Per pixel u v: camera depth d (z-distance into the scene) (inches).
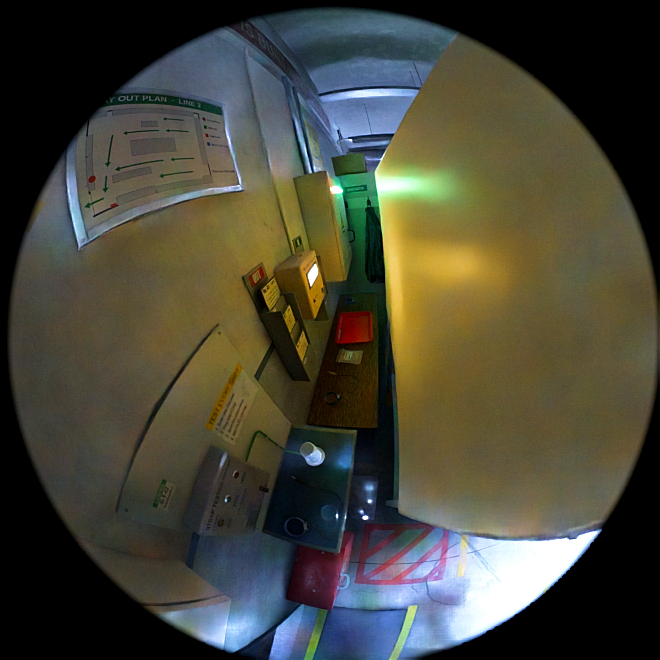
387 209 20.20
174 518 5.51
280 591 10.74
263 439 18.54
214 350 13.18
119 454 4.22
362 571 22.49
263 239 20.46
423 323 10.86
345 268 39.51
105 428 3.88
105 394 4.43
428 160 4.82
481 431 3.77
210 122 6.99
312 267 25.91
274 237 22.97
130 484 3.86
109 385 4.80
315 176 26.16
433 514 5.51
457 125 2.03
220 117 7.61
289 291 24.42
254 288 19.00
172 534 4.71
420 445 10.54
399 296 20.65
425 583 14.69
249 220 17.31
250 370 18.52
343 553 17.64
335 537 12.98
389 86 24.78
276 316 19.92
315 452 19.19
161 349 8.80
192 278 11.23
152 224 6.83
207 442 11.08
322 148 46.24
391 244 22.23
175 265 9.52
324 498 16.95
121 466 4.01
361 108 60.47
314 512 15.67
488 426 3.46
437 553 21.59
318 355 41.12
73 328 2.65
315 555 17.64
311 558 17.15
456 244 4.99
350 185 53.13
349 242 48.47
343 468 19.63
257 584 8.35
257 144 15.12
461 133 2.12
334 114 68.06
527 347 2.30
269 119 15.40
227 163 11.57
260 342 20.58
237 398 15.42
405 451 16.01
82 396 2.88
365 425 28.97
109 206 3.14
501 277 2.97
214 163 10.05
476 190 2.87
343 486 17.85
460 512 3.44
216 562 6.34
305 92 24.73
